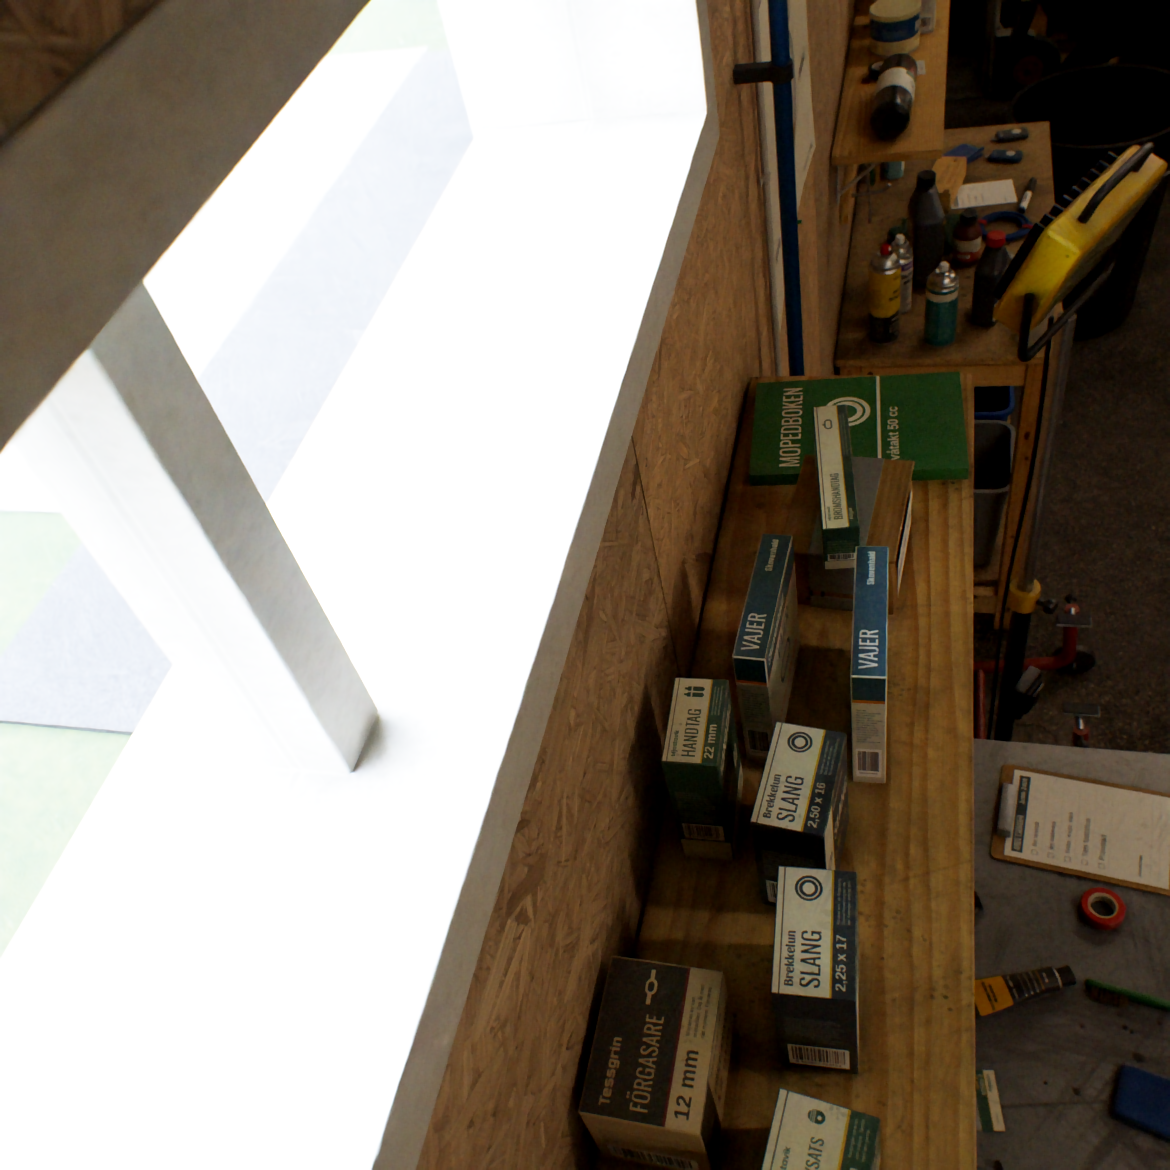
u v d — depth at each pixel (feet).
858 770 2.915
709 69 3.155
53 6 0.845
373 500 2.285
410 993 1.552
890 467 3.390
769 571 2.898
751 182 4.054
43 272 0.823
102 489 1.395
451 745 1.826
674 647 3.114
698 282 3.209
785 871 2.400
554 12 3.049
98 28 0.888
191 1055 1.553
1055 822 5.412
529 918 1.992
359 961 1.599
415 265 2.888
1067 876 5.239
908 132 6.973
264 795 1.829
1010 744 5.754
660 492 2.859
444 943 1.596
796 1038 2.382
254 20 1.063
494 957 1.829
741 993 2.639
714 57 3.285
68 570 12.692
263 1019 1.568
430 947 1.593
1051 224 4.237
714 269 3.438
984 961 5.047
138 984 1.641
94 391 1.262
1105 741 8.868
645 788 2.837
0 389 0.790
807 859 2.535
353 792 1.800
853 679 2.636
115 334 1.252
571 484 2.206
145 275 0.929
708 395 3.439
